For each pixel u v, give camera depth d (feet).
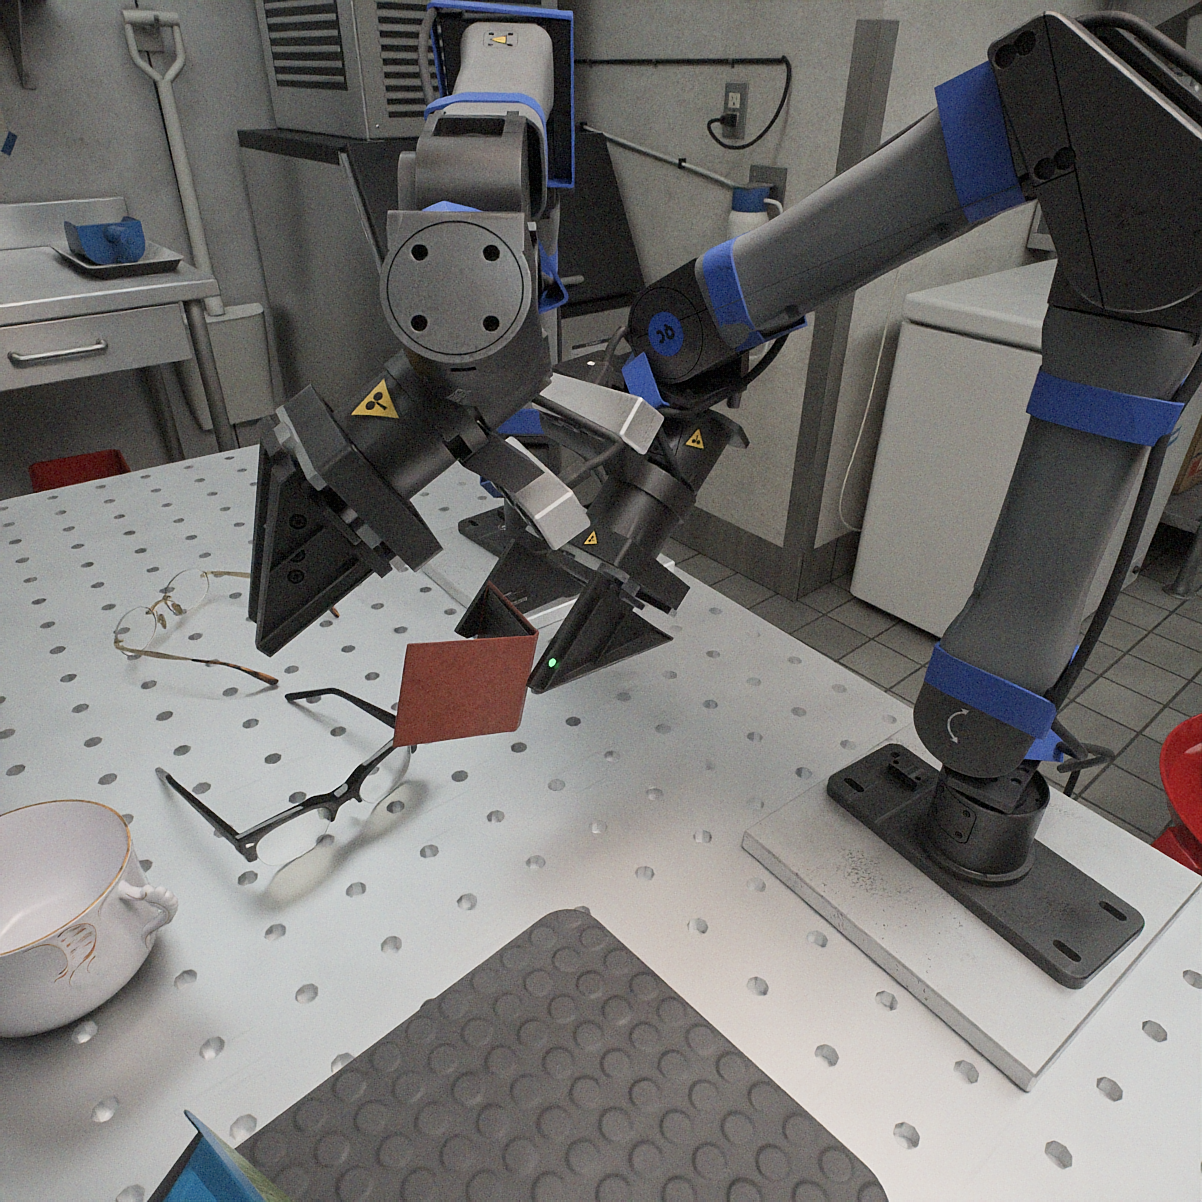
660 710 2.265
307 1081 1.428
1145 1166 1.334
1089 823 1.872
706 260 1.523
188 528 3.109
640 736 2.176
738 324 1.529
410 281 1.096
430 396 1.312
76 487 3.393
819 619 7.680
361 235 6.378
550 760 2.096
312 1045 1.480
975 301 6.224
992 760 1.562
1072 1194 1.299
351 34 6.150
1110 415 1.206
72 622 2.580
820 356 6.776
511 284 1.100
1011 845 1.638
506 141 1.332
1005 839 1.628
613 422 1.576
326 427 1.295
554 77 1.888
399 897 1.745
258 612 1.394
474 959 1.627
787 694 2.330
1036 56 1.057
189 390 8.105
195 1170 0.805
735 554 8.304
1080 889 1.679
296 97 7.111
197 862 1.814
